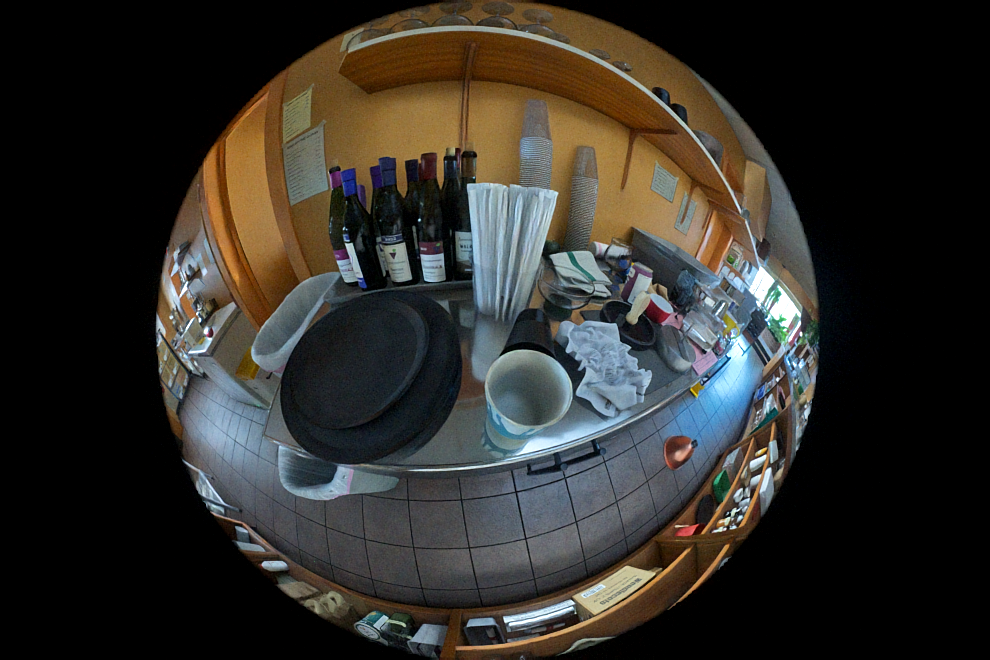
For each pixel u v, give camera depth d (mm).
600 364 288
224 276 287
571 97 235
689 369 274
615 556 368
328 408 193
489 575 401
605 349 306
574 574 346
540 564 441
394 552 441
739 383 1052
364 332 303
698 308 303
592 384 263
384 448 168
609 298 452
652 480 692
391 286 436
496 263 283
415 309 331
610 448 929
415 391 238
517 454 195
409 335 304
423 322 307
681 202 489
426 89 212
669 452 771
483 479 839
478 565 452
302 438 147
